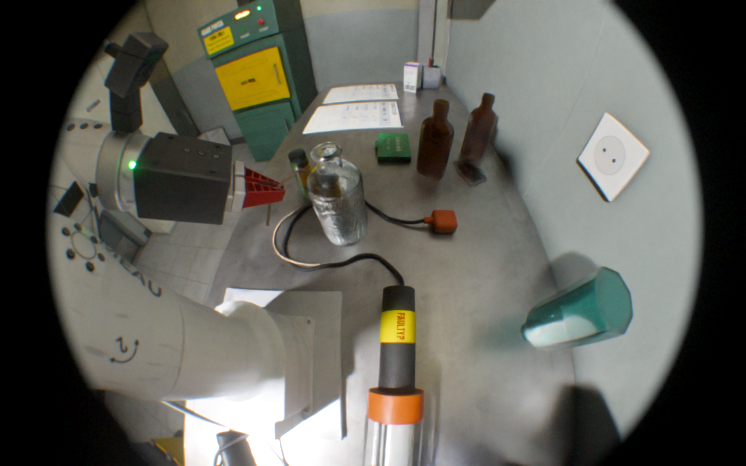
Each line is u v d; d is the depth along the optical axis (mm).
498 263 283
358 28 1290
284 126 1601
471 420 161
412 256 301
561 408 138
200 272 1212
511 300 247
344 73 1667
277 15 834
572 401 138
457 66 635
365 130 527
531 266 274
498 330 225
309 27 1255
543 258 280
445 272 283
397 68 1608
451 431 156
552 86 219
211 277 1190
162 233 1468
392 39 1369
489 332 226
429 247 308
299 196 387
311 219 351
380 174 412
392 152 433
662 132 58
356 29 1297
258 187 191
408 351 185
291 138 534
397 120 555
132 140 82
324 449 149
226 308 178
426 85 741
